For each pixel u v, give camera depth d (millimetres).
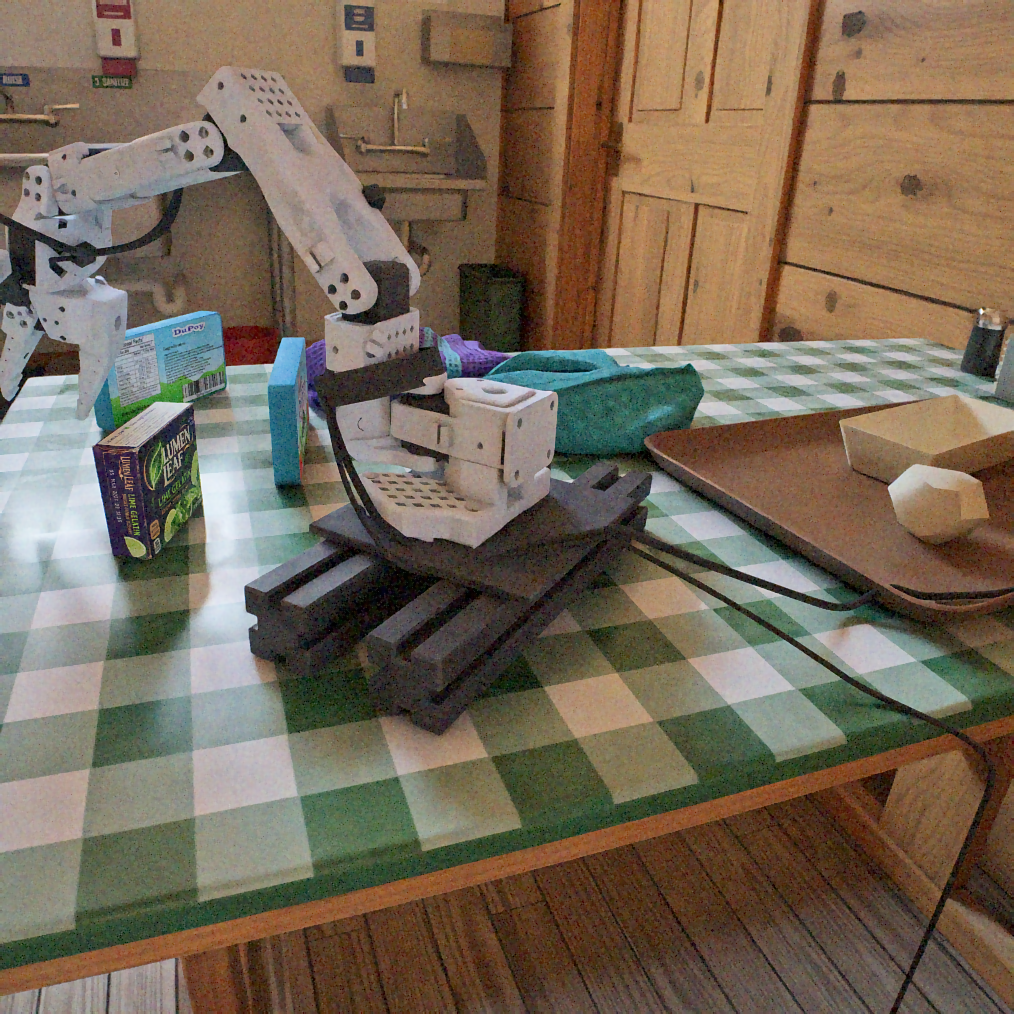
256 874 285
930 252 1196
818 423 747
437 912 1115
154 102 2351
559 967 1046
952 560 526
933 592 485
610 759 348
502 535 435
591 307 2518
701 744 359
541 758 347
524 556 415
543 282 2596
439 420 429
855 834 1254
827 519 576
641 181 2182
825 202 1391
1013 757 996
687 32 1912
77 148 455
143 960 282
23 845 288
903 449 613
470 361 790
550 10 2328
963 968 1056
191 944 287
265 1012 968
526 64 2535
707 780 343
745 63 1724
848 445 658
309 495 582
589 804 326
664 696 390
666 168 2059
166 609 438
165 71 2328
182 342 733
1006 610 477
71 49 2249
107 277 2532
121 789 317
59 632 413
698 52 1871
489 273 2927
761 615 461
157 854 289
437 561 406
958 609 433
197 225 2561
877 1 1225
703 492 602
